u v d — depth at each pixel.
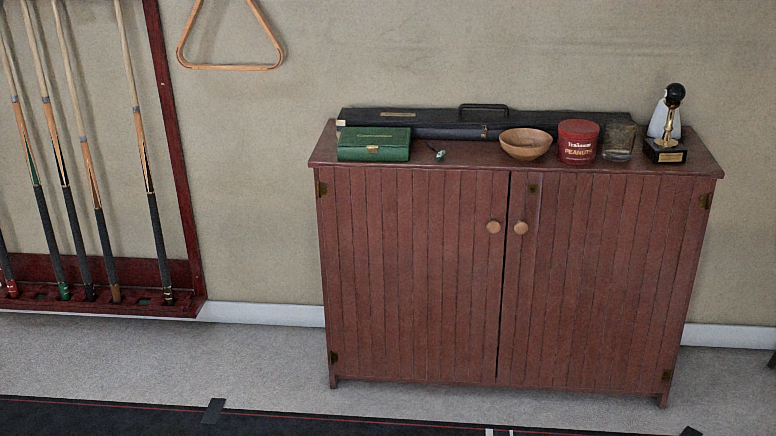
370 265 2.020
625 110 2.084
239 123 2.229
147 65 2.168
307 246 2.422
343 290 2.071
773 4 1.905
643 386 2.128
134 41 2.135
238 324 2.592
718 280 2.324
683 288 1.952
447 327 2.097
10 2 2.116
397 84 2.117
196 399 2.255
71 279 2.578
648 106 2.072
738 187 2.163
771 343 2.403
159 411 2.205
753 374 2.313
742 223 2.219
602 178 1.822
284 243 2.426
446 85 2.103
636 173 1.814
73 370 2.387
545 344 2.090
